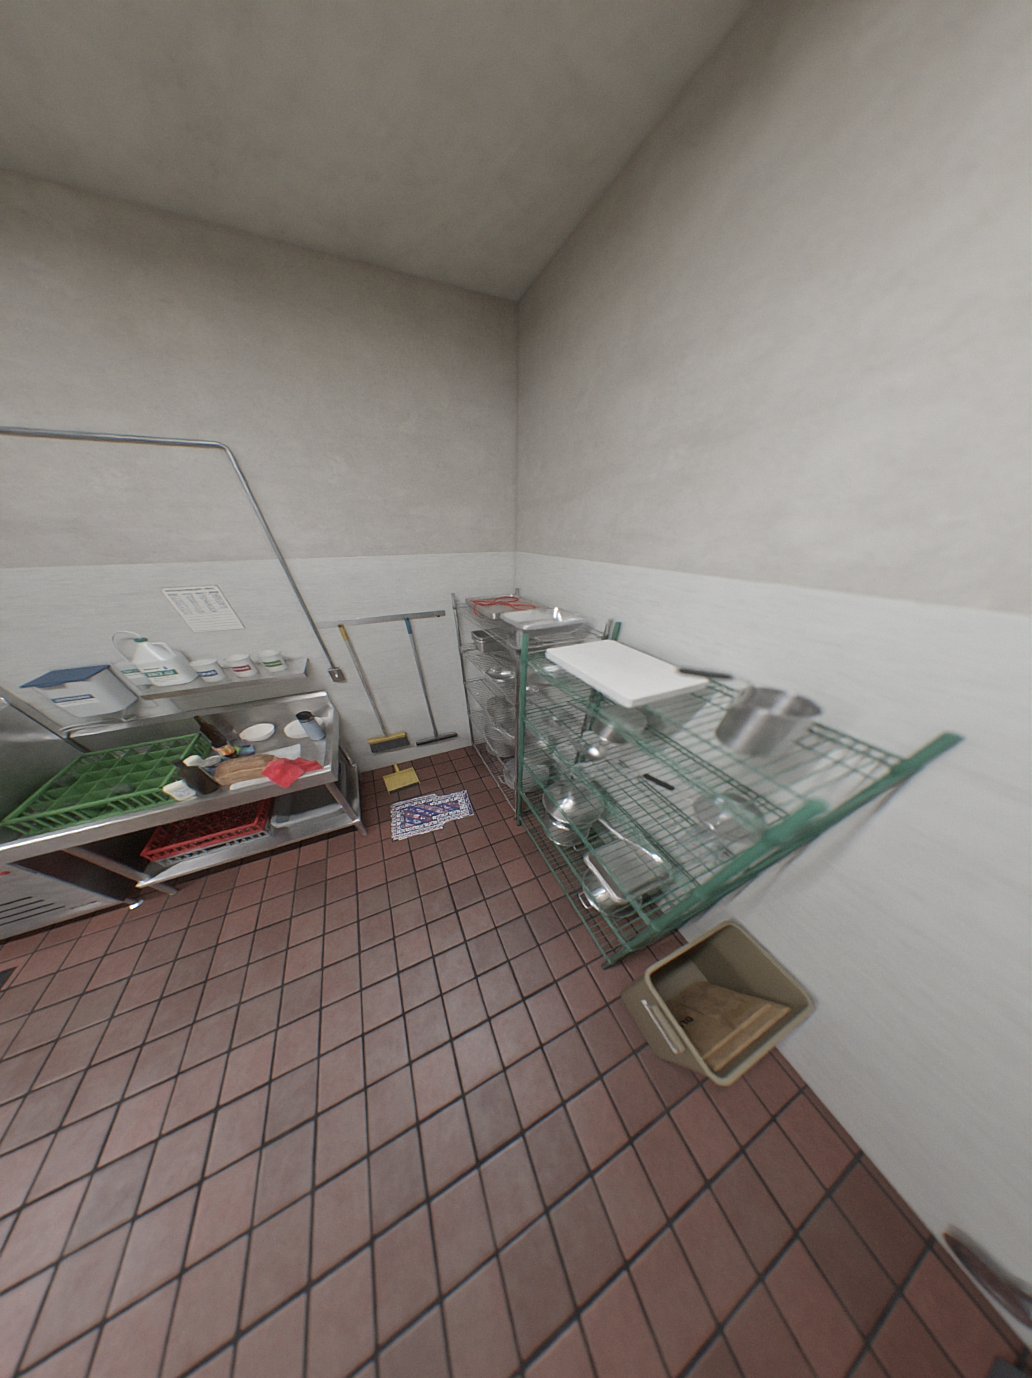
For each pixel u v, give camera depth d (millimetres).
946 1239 839
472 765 2710
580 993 1380
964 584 534
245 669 1593
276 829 1902
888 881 750
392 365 1258
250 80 642
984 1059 692
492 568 1945
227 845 1801
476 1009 1336
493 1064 1198
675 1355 776
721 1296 835
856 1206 944
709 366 763
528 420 1443
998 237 427
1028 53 381
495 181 833
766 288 638
